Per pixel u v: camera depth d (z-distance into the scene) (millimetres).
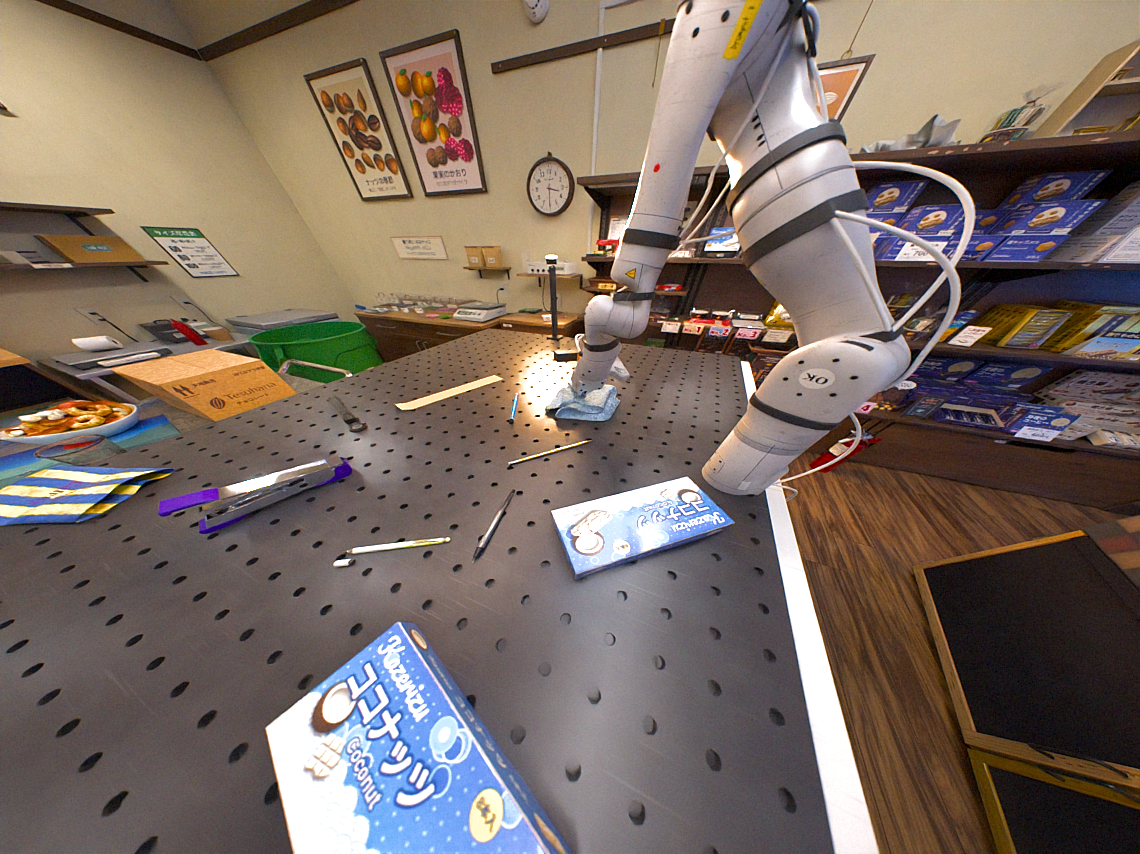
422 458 519
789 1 203
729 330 1369
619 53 1053
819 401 276
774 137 247
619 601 309
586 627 288
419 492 446
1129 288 1028
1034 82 825
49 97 1278
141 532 383
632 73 1078
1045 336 1054
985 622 776
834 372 253
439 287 2210
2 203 1151
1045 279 1083
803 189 228
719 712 235
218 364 778
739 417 648
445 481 468
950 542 1182
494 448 545
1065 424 1146
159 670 258
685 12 219
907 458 1490
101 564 344
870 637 892
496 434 586
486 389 774
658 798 198
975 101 878
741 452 380
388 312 2142
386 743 198
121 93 1417
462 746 197
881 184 986
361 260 2291
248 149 1833
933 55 848
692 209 1284
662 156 273
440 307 2206
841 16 854
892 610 959
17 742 220
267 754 215
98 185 1443
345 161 1710
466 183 1566
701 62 225
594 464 505
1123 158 795
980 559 874
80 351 1445
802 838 185
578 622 291
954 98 886
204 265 1827
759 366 1471
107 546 365
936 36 826
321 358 1633
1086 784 513
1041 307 1082
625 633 283
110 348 1452
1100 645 589
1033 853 524
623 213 1407
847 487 1454
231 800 197
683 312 1656
